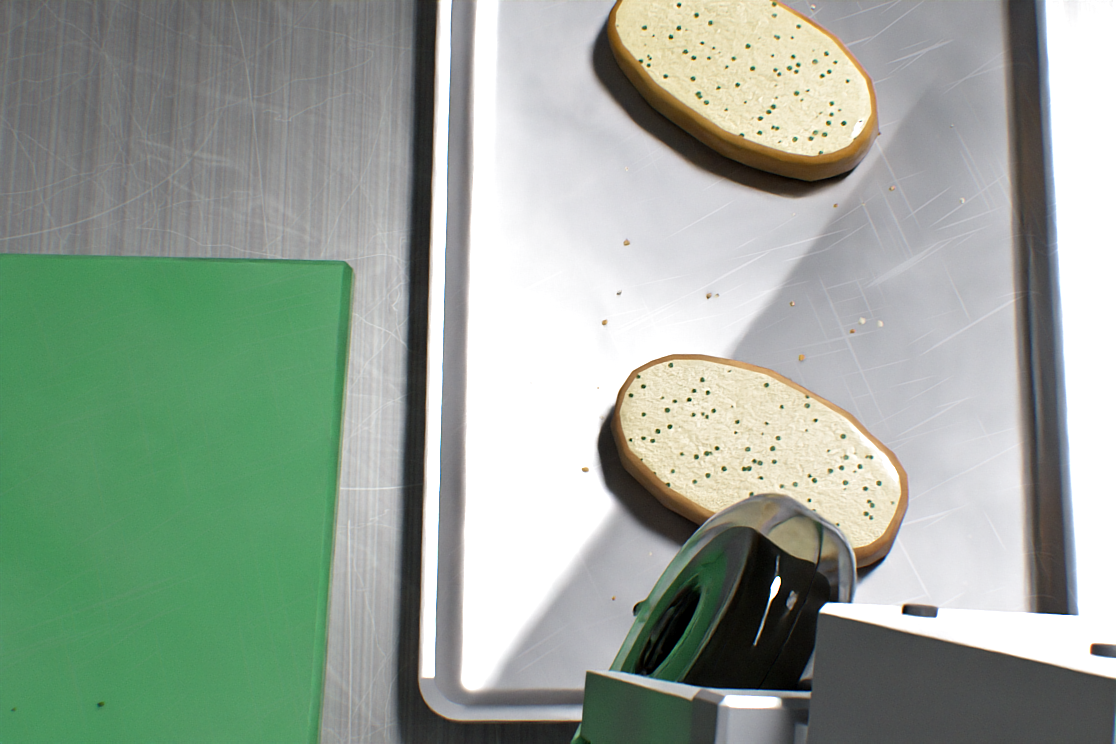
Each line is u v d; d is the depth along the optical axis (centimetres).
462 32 99.7
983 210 96.9
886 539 91.1
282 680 91.5
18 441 94.8
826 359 95.3
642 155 98.3
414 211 98.4
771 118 96.3
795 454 92.1
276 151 99.5
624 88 99.2
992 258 96.3
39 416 95.1
